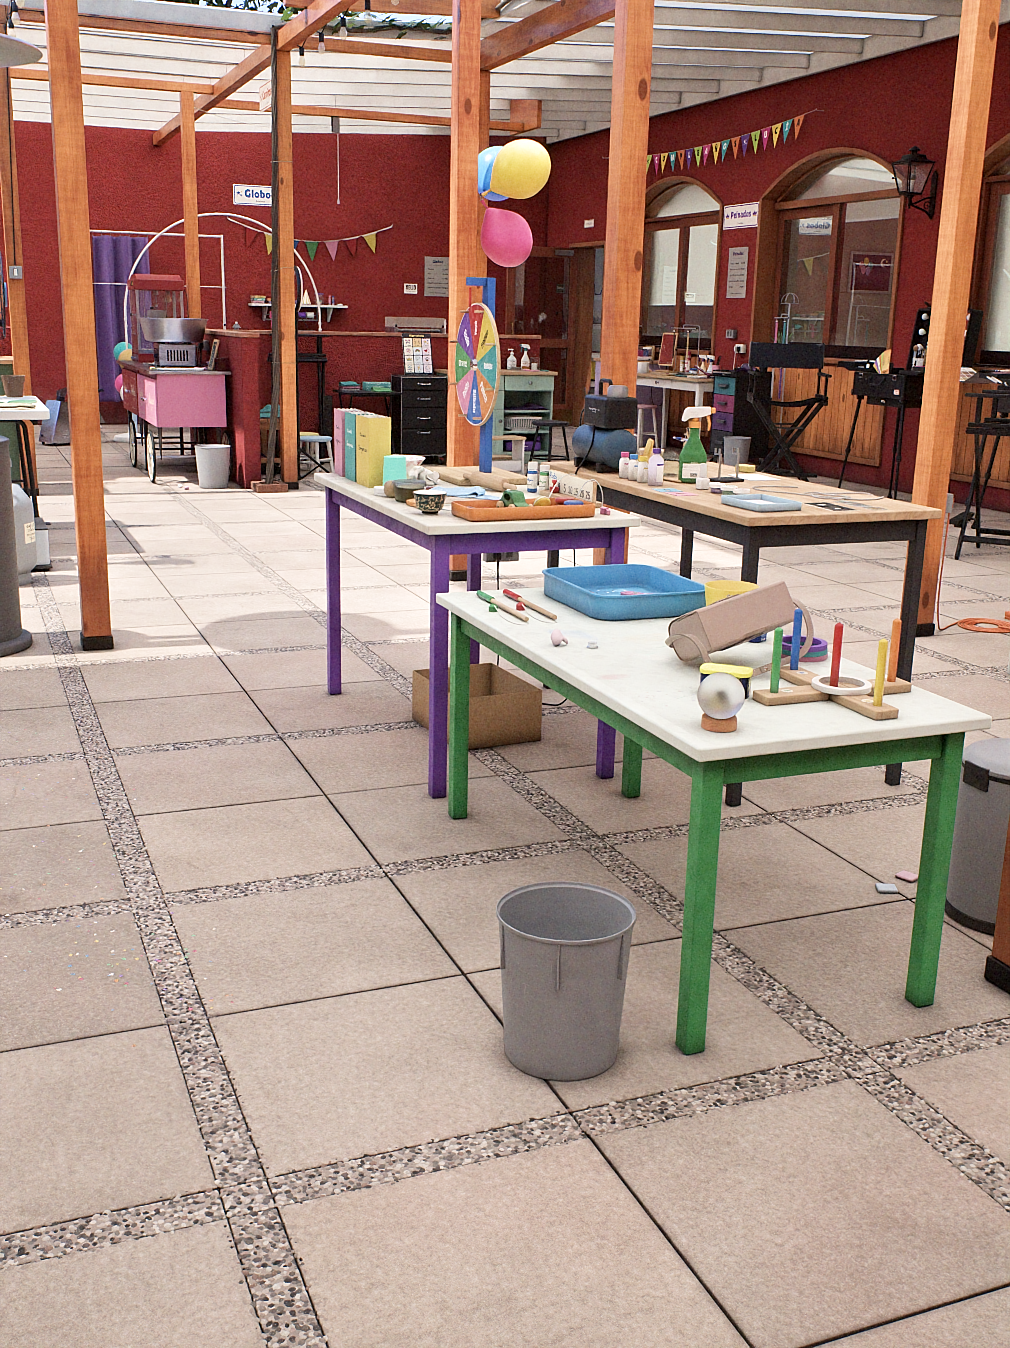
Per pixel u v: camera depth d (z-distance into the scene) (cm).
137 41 978.8
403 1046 235.2
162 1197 193.5
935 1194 198.4
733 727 224.5
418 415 1139.3
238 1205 192.5
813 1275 180.9
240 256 1492.4
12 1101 216.0
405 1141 208.1
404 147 1530.0
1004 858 257.3
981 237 963.0
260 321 1518.0
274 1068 227.4
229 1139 207.8
